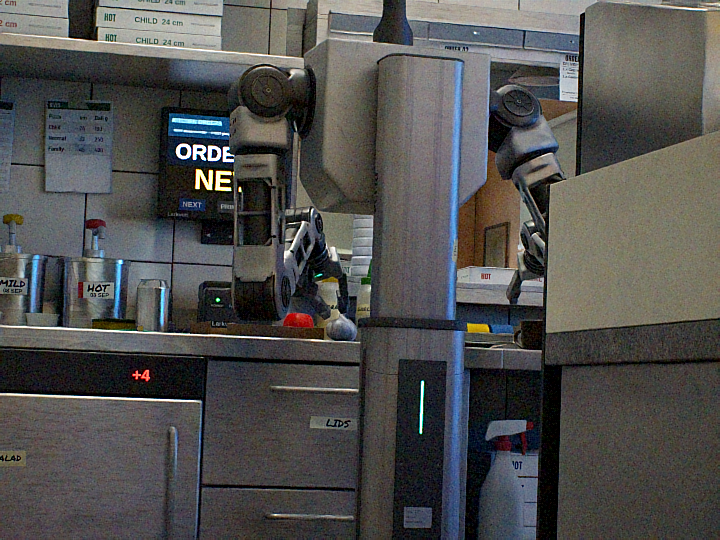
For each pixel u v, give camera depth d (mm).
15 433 3212
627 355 1987
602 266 2075
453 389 2841
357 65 2953
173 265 4020
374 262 2884
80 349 3265
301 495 3354
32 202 3954
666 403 1905
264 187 2980
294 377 3366
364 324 2862
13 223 3677
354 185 2939
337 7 4009
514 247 11047
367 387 2833
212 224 4032
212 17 3771
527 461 3627
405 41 3052
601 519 2067
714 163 1793
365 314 3880
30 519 3209
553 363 2219
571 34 4116
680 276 1859
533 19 4119
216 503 3315
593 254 2105
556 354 2210
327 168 2928
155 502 3264
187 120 3971
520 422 3544
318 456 3367
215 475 3318
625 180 2021
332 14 3982
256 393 3347
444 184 2873
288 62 3732
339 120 2938
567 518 2175
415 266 2850
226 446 3327
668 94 1948
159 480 3268
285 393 3360
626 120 2063
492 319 4191
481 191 11774
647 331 1936
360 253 4011
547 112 10588
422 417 2820
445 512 2823
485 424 4170
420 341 2829
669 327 1879
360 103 2951
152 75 3873
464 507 3455
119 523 3246
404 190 2853
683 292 1849
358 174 2942
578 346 2137
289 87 2992
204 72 3814
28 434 3217
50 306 3921
